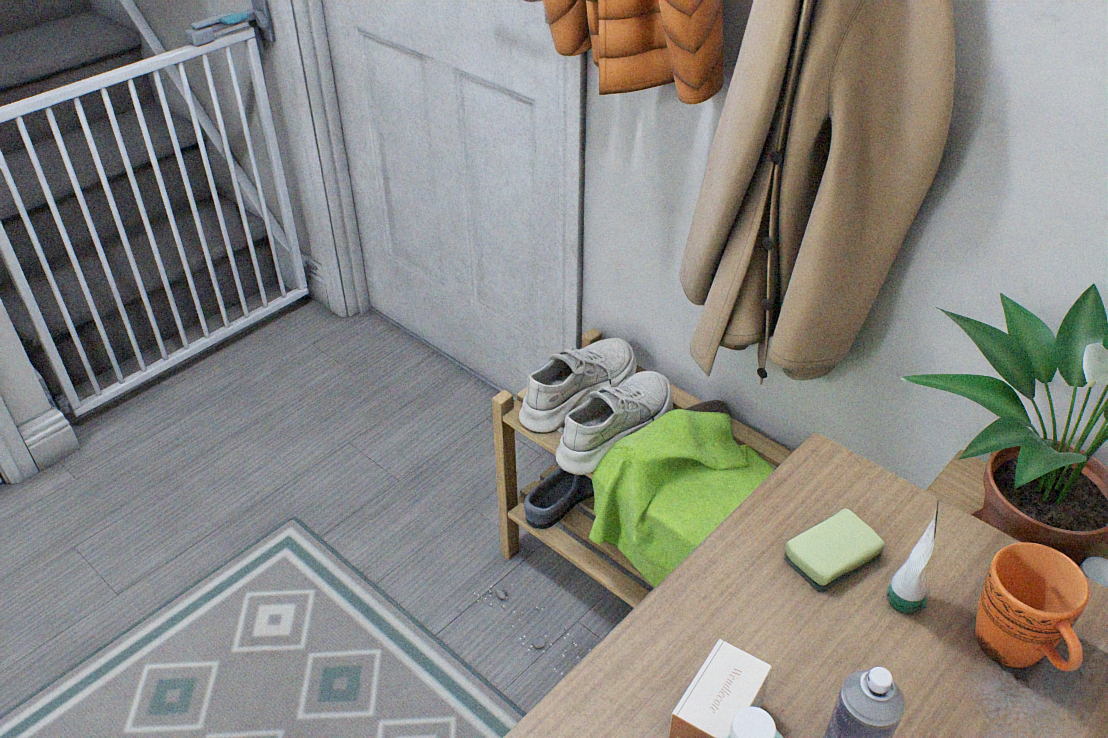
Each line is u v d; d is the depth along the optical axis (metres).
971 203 1.244
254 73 2.203
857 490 1.041
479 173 2.029
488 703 1.743
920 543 0.893
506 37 1.769
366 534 2.046
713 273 1.428
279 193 2.408
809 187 1.252
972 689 0.860
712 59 1.317
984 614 0.862
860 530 0.967
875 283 1.322
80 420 2.310
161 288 2.462
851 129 1.182
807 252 1.260
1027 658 0.857
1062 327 1.137
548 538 1.846
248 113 2.445
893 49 1.139
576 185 1.716
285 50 2.152
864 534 0.963
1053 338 1.151
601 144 1.646
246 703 1.743
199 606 1.901
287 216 2.451
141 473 2.179
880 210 1.270
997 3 1.104
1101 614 0.921
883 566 0.963
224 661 1.808
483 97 1.904
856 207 1.257
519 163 1.925
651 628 0.908
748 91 1.161
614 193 1.683
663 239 1.657
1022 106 1.141
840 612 0.922
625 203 1.677
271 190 2.567
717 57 1.326
